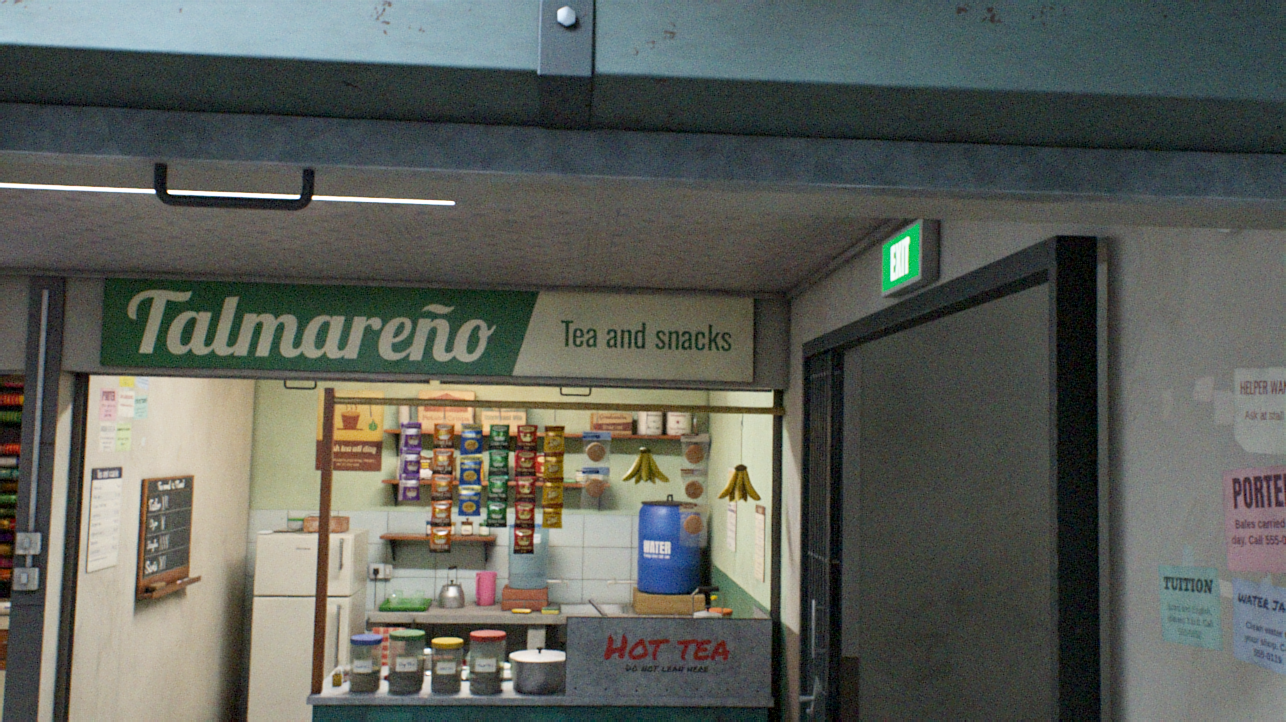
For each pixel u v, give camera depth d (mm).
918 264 2679
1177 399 1609
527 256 3729
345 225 3259
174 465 5522
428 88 851
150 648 5282
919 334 3951
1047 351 3979
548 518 4471
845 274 3585
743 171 953
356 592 6467
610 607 6827
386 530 6867
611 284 4341
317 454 6868
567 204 1112
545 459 4493
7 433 6451
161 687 5443
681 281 4220
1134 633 1714
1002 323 3974
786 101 863
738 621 4449
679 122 925
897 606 3882
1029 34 836
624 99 867
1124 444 1758
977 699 3879
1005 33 835
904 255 2794
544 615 6386
